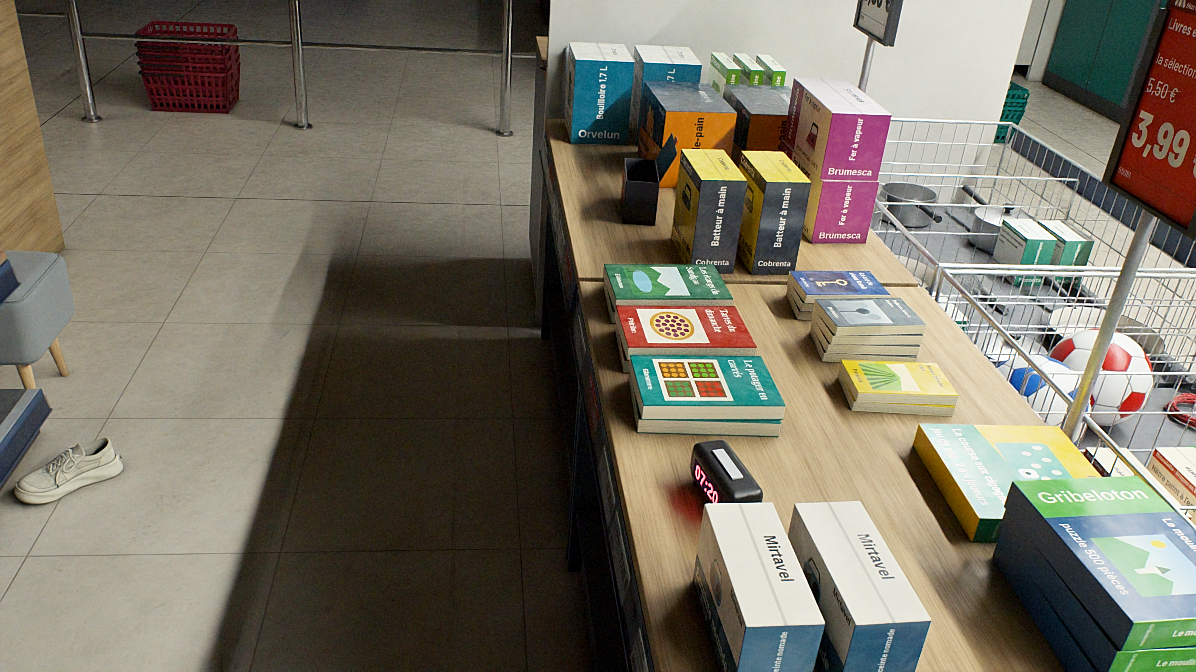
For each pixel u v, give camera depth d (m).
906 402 1.690
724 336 1.782
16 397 2.703
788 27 3.130
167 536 2.472
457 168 5.009
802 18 3.120
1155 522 1.257
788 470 1.534
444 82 6.454
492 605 2.336
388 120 5.646
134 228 4.100
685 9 3.071
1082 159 5.871
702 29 3.107
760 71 2.865
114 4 7.879
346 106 5.834
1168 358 2.328
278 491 2.656
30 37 6.777
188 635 2.194
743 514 1.224
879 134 2.235
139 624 2.213
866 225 2.348
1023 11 3.178
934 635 1.242
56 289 2.878
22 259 2.844
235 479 2.689
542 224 3.377
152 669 2.105
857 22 2.585
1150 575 1.166
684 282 1.973
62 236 3.866
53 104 5.498
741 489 1.373
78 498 2.577
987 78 3.277
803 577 1.130
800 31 3.140
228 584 2.340
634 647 1.290
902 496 1.494
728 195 2.072
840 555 1.168
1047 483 1.317
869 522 1.227
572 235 2.300
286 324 3.468
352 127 5.488
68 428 2.844
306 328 3.452
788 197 2.088
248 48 6.907
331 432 2.912
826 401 1.722
